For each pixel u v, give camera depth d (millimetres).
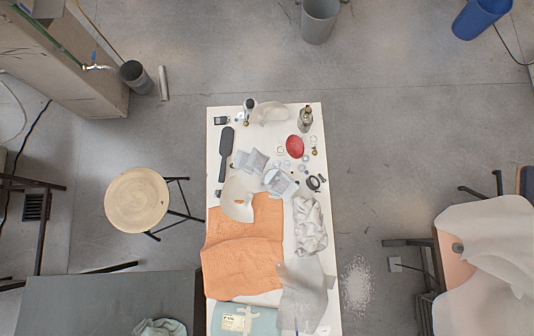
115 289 1076
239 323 1004
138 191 1437
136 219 1407
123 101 2109
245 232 1090
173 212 1567
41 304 1058
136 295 1069
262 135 1189
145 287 1079
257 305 1034
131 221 1405
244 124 1183
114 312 1048
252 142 1182
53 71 1515
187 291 1073
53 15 1265
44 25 1341
